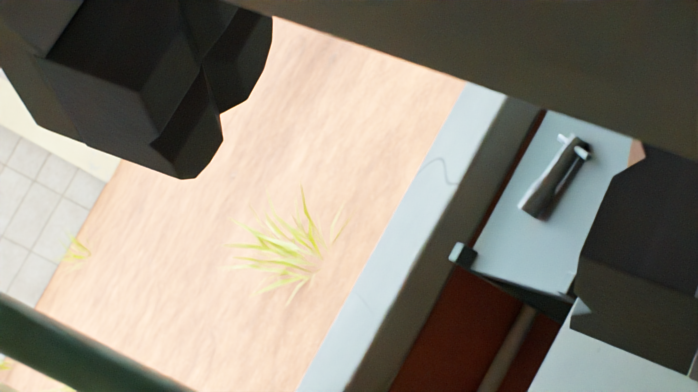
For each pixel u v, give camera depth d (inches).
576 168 52.78
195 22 4.11
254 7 2.37
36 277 364.49
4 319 55.30
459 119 63.26
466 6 2.00
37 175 362.80
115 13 3.96
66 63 3.89
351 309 62.69
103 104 4.02
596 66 1.98
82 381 56.52
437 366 59.72
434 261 58.93
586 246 3.46
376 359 58.41
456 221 59.11
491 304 60.31
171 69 3.96
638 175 3.54
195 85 4.26
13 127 358.19
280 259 155.93
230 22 4.35
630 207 3.50
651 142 2.17
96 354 56.73
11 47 3.93
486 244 56.74
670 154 3.56
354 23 2.23
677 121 2.03
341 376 59.20
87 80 3.91
